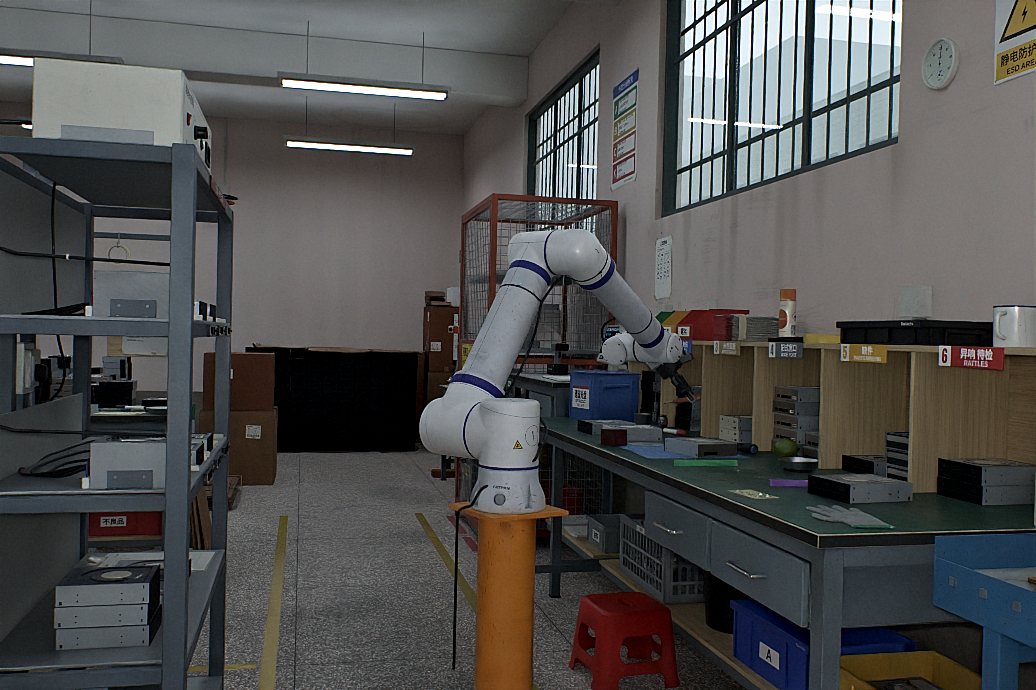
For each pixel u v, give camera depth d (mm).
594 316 5707
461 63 7436
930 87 2635
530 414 2424
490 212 5006
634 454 2804
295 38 7139
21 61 6347
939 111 2632
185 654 1742
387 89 6908
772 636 2648
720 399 3362
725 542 2090
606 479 5078
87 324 1692
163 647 1723
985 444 2243
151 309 1762
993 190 2419
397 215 10419
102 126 1739
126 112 1748
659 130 4757
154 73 1758
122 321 1705
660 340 3063
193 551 2615
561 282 5670
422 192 10479
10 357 2133
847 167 3074
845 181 3083
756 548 1948
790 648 2554
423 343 10385
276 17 6767
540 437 3771
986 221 2441
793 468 2494
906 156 2773
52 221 2186
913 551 1763
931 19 2674
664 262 4610
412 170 10449
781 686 2595
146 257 9824
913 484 2199
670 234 4549
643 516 3909
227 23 6926
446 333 9979
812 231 3277
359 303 10339
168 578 1723
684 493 2350
